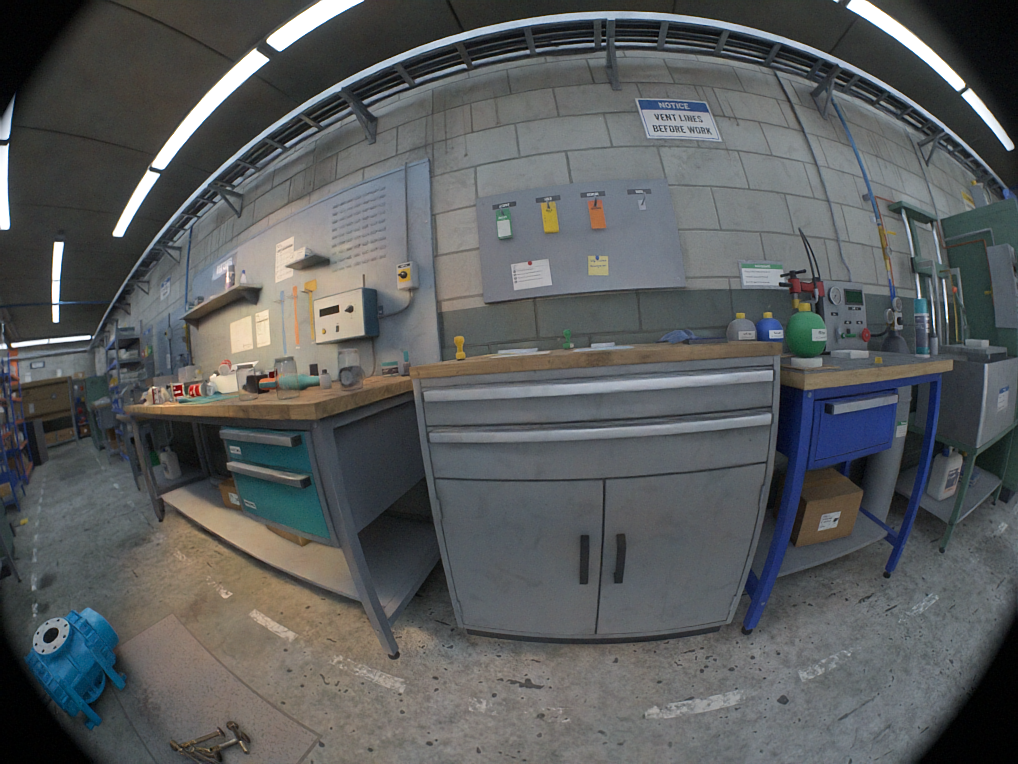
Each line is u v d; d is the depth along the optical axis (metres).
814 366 0.549
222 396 1.041
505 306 1.260
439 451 0.783
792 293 0.811
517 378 0.717
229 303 1.656
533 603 0.781
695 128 0.965
